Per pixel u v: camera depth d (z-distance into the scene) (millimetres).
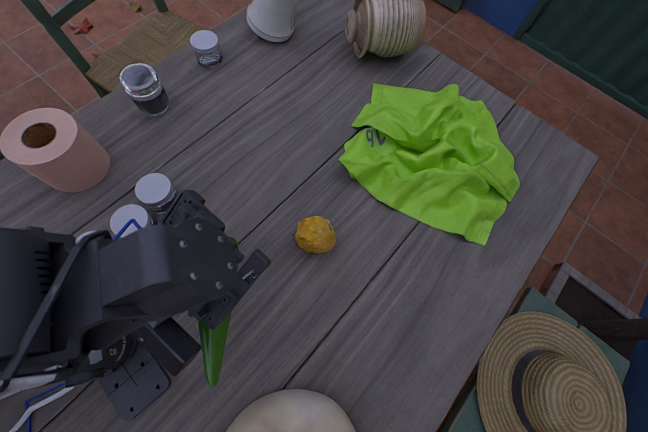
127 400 450
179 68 694
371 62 752
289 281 543
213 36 670
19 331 165
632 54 1628
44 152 485
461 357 521
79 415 447
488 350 812
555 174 676
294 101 688
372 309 537
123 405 447
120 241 192
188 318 507
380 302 543
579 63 1818
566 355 826
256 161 624
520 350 823
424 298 552
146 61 1088
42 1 1737
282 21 695
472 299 559
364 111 685
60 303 200
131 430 446
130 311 200
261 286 535
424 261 577
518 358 810
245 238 566
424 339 526
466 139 664
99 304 186
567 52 1814
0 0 1713
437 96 714
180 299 199
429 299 552
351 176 626
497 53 1901
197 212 322
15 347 161
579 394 707
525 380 753
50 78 1553
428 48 787
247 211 584
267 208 589
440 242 594
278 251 561
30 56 1592
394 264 570
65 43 956
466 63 1846
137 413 445
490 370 799
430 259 580
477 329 540
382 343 518
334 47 760
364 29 671
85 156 527
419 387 499
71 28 1677
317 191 612
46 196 561
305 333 514
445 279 568
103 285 189
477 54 1882
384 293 549
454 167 606
